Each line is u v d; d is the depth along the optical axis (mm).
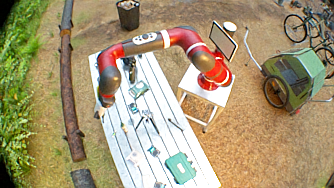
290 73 2147
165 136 1169
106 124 1176
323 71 1536
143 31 2756
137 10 2445
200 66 750
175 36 760
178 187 998
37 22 2522
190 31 759
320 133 2004
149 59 1497
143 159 1067
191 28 769
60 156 1590
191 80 1452
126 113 1233
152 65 1466
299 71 2104
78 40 2606
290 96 1871
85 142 1781
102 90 661
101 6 3180
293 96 1818
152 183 1000
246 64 2528
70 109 1798
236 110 2136
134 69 1304
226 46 1018
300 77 2120
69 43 2328
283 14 3796
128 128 1178
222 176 1709
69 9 2843
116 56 724
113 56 700
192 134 1191
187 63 2457
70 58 2310
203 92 1402
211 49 2644
